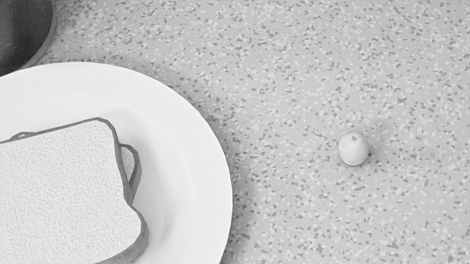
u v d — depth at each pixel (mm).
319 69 729
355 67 728
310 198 677
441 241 654
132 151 686
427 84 716
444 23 742
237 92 724
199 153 683
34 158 674
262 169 691
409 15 748
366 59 731
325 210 672
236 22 756
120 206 651
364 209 670
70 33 762
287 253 658
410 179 679
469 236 654
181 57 743
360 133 669
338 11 755
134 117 706
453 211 664
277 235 665
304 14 755
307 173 687
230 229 669
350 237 660
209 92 726
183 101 703
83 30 763
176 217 669
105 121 684
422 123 700
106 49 752
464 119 699
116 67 721
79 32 762
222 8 764
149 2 772
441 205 667
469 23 741
